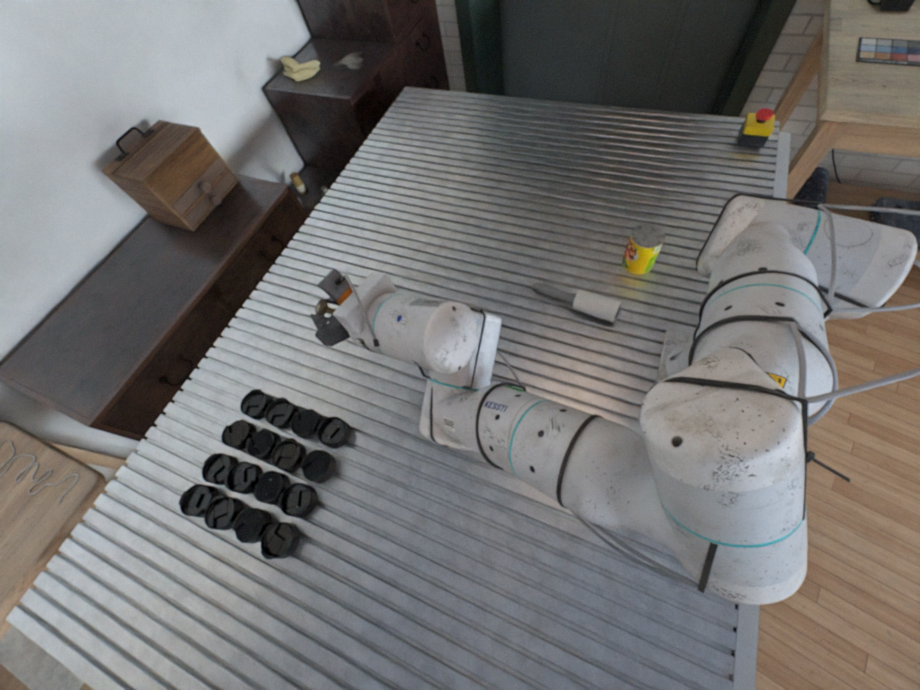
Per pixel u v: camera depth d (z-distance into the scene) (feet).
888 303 5.814
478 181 4.090
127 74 4.184
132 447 5.321
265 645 2.388
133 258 4.332
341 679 2.259
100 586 2.681
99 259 4.399
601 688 2.091
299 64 5.721
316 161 6.423
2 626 3.224
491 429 1.568
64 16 3.659
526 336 3.148
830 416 5.191
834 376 1.064
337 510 2.743
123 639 2.510
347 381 3.218
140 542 2.785
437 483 2.737
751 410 0.861
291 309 3.610
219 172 4.499
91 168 4.122
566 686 2.113
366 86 5.330
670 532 1.093
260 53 5.442
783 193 3.492
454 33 6.822
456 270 3.611
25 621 2.642
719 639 2.121
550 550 2.454
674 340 2.919
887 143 3.920
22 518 3.408
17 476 3.597
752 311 1.191
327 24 5.785
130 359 3.662
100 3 3.854
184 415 3.228
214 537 2.731
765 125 3.659
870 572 4.388
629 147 4.052
